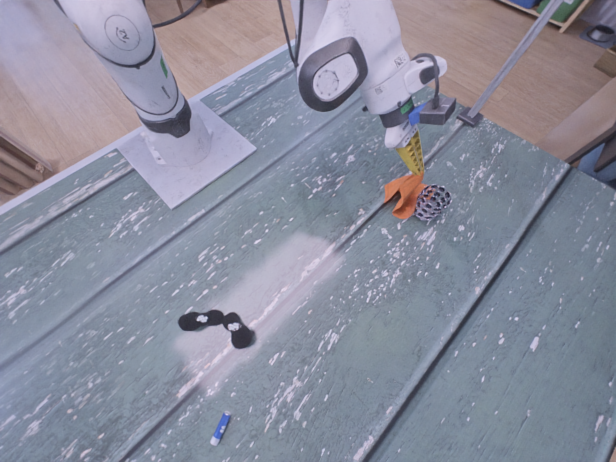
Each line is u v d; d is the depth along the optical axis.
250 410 0.455
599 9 2.261
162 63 0.472
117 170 0.678
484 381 0.475
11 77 1.989
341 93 0.384
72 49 2.143
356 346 0.499
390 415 0.452
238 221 0.615
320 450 0.431
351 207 0.632
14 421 0.447
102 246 0.587
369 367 0.484
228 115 0.766
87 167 0.682
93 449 0.431
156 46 0.435
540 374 0.480
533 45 2.183
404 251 0.583
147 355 0.492
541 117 1.819
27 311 0.525
